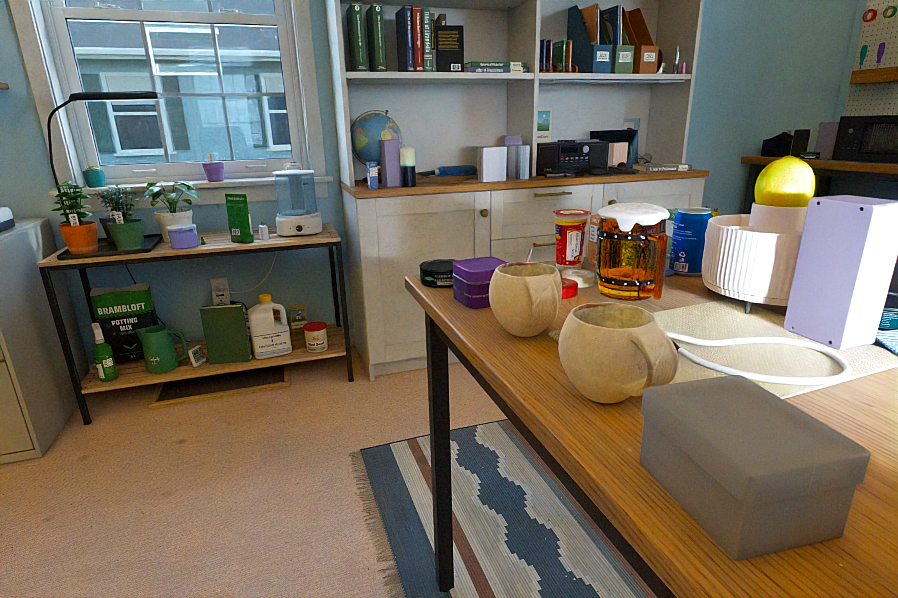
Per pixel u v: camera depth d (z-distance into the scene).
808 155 2.647
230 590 1.236
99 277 2.178
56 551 1.364
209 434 1.874
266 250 1.968
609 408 0.526
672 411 0.386
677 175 2.368
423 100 2.344
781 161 0.757
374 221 2.015
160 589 1.243
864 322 0.632
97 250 1.880
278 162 2.344
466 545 1.345
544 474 1.610
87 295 2.127
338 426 1.905
